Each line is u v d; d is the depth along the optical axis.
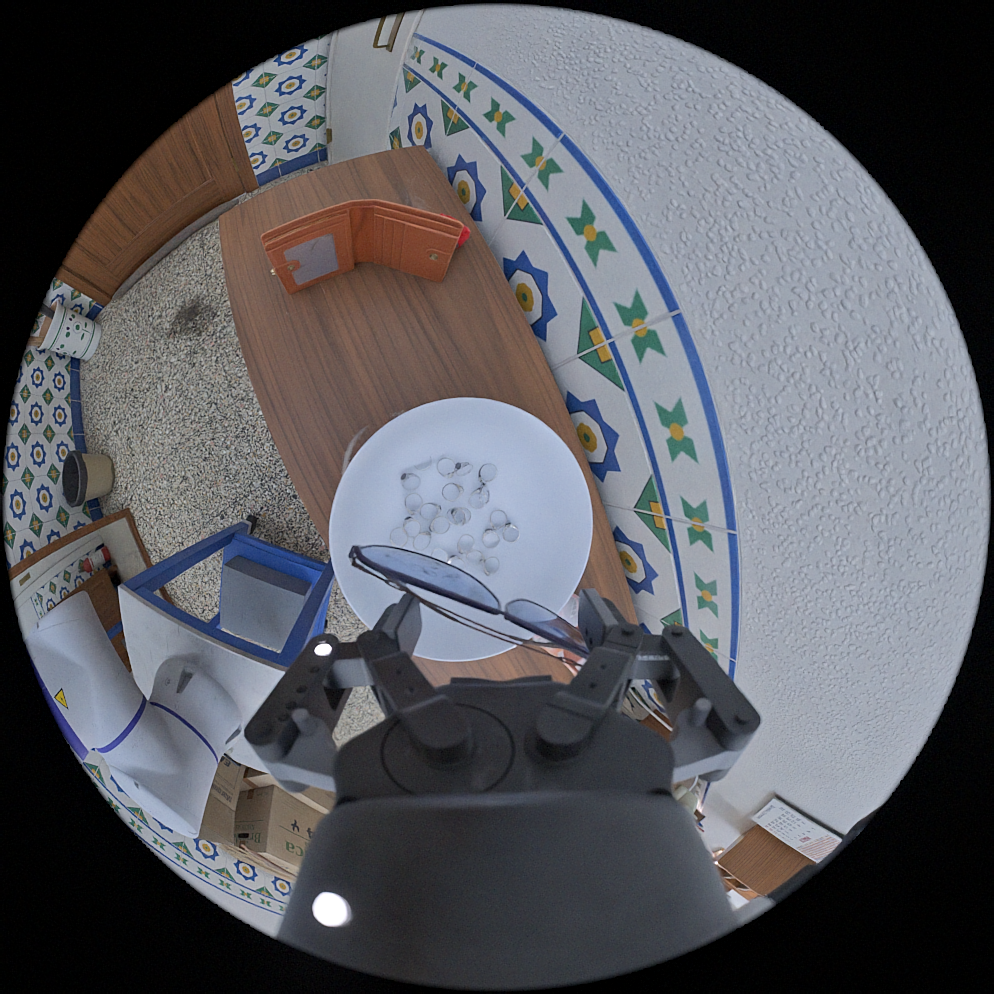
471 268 0.321
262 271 0.237
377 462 0.267
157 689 0.217
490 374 0.346
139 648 0.254
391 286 0.295
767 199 0.070
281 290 0.252
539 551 0.347
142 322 0.578
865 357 0.074
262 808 0.502
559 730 0.055
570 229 0.220
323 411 0.293
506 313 0.342
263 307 0.248
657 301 0.198
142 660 0.255
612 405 0.319
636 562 0.424
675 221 0.139
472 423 0.292
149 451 0.714
